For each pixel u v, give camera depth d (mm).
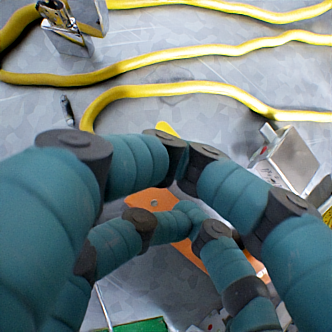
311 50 191
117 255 62
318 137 181
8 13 152
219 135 167
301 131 179
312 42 186
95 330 140
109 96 147
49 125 150
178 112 164
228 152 166
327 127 185
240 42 178
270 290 162
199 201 160
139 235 73
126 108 159
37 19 155
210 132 166
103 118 156
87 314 141
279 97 178
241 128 170
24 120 147
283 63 183
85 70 157
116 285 147
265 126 155
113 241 63
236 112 170
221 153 70
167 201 135
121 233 68
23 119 147
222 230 88
